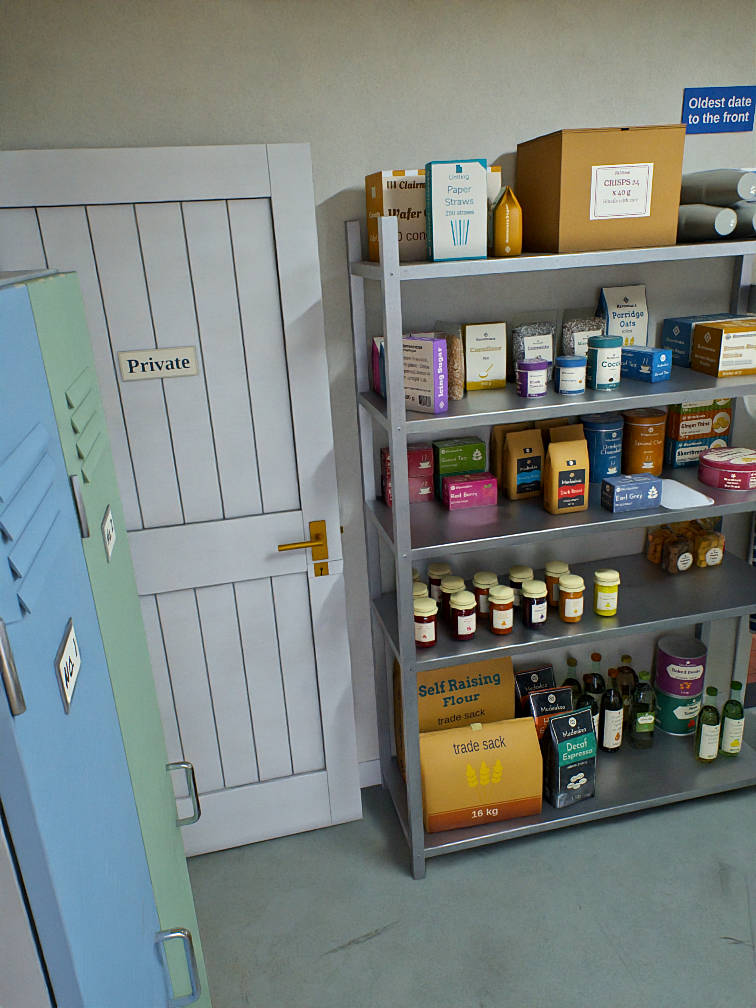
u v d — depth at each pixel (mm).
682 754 2465
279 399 1900
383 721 2429
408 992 1857
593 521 1924
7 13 1640
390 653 2396
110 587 803
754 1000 1800
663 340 2199
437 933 2004
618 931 1984
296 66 1795
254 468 1945
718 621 2663
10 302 549
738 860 2180
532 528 1902
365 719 2458
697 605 2133
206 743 2183
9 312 542
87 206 1664
